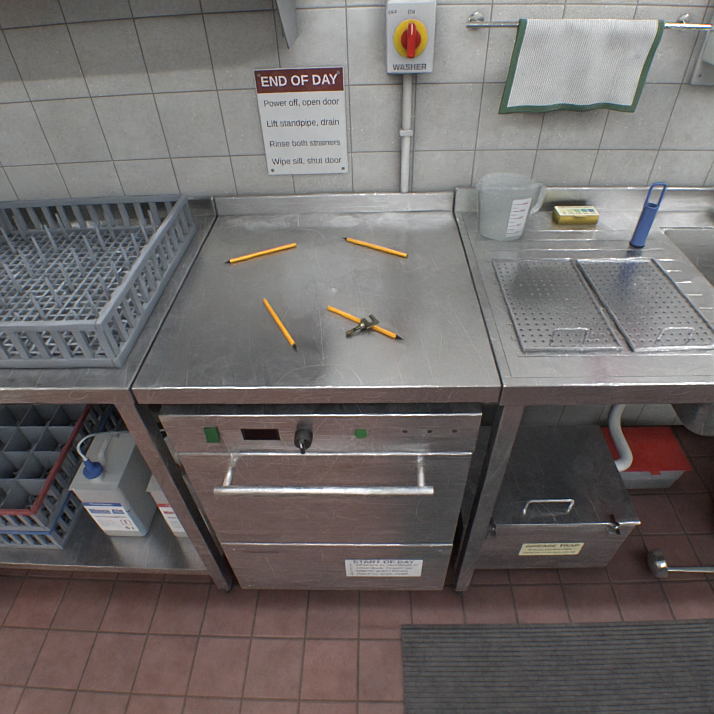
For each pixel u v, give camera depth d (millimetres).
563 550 1348
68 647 1314
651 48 945
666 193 1201
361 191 1237
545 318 909
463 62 1033
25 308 966
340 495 918
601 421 1827
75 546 1373
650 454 1588
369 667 1268
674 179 1194
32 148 1168
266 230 1200
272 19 985
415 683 1232
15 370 846
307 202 1241
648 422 1828
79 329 784
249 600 1407
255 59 1036
